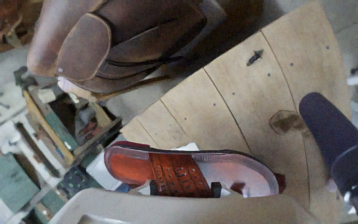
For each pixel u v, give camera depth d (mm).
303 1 370
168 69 979
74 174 1589
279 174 339
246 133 339
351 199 66
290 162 304
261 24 606
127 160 197
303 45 158
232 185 172
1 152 1112
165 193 143
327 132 123
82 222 81
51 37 217
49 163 1522
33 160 1390
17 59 1425
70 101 1725
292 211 70
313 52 153
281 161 320
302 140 256
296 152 280
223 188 134
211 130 393
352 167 71
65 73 304
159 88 1315
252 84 264
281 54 195
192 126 419
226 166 162
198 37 709
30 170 1332
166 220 85
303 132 246
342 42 345
